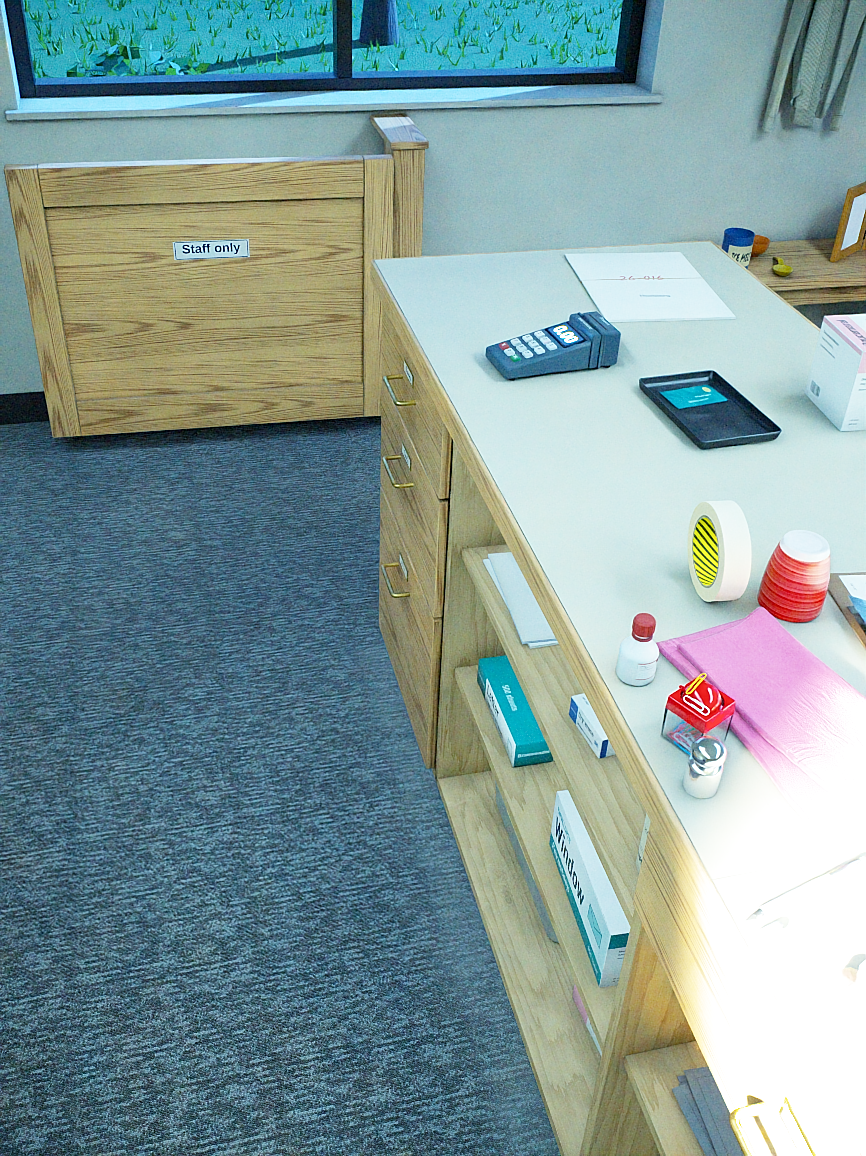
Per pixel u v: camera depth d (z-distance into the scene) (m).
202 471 3.311
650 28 3.324
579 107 3.342
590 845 1.568
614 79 3.444
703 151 3.513
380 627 2.541
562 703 1.585
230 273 3.092
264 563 2.953
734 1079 0.989
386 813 2.279
